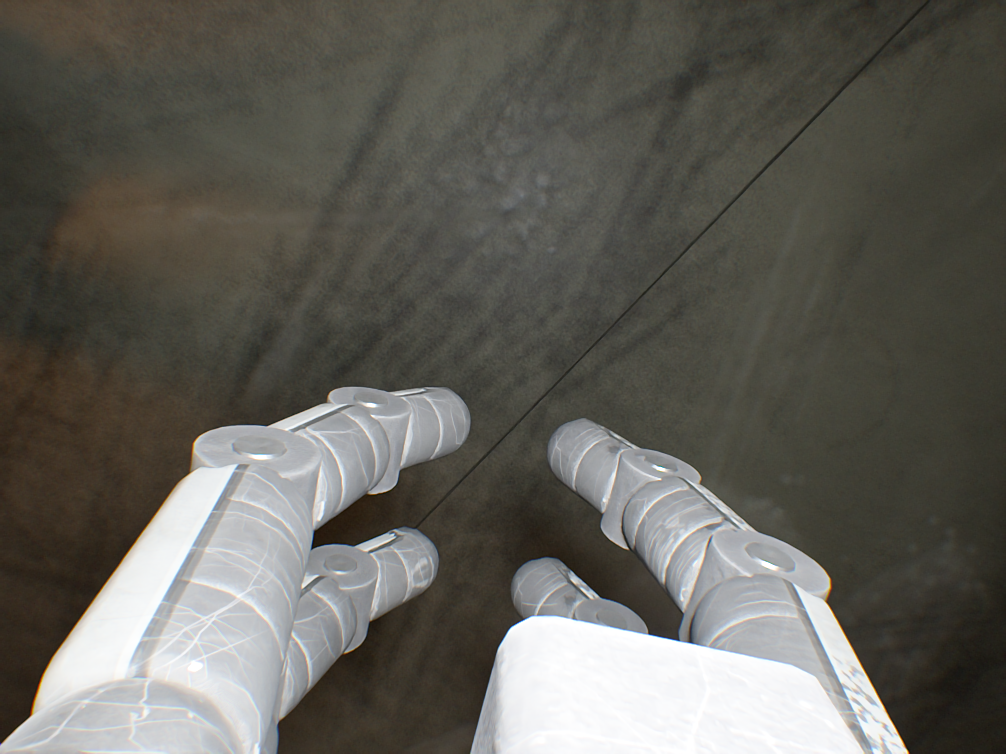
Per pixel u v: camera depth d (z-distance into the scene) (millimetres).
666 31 781
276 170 827
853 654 78
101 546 969
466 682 1026
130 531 962
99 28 785
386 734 1054
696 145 815
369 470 112
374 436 115
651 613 991
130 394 906
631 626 138
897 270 853
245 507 76
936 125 806
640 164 821
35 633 1009
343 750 1063
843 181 824
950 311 866
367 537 961
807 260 851
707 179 825
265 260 856
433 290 865
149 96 805
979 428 909
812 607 85
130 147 821
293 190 833
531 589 150
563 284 861
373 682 1028
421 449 131
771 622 79
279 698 104
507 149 818
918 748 1052
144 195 836
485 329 878
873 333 875
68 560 975
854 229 840
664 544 109
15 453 931
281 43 788
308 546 85
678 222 839
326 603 123
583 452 137
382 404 124
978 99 798
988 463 923
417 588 148
